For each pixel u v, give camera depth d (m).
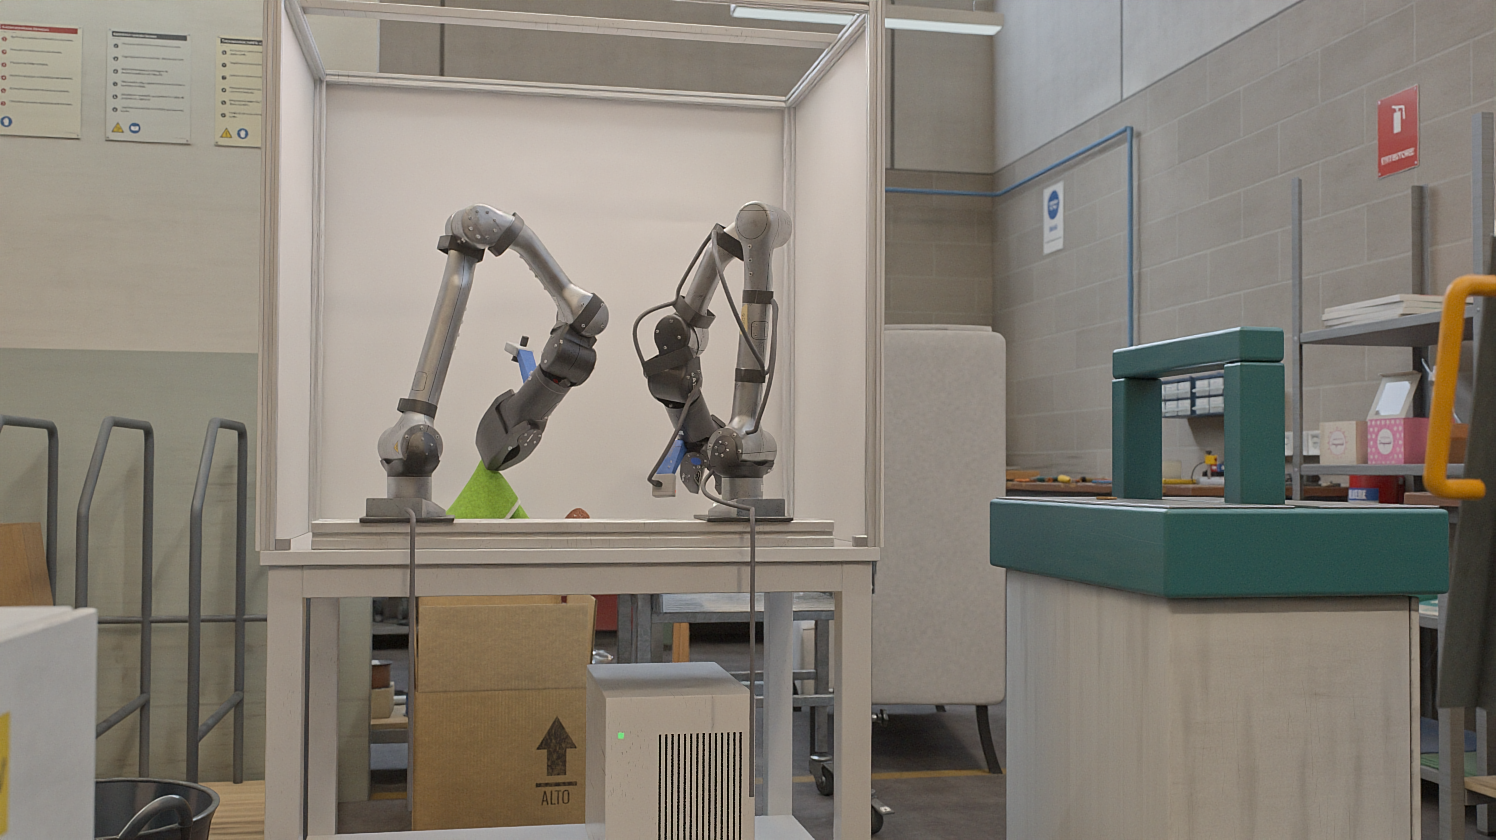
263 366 1.949
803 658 4.053
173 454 3.625
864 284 2.217
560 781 3.156
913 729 4.769
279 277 1.969
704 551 2.065
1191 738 1.813
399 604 7.218
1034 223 7.325
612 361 2.646
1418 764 1.881
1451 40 4.222
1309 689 1.849
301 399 2.396
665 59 7.564
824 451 2.459
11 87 3.565
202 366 3.645
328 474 2.540
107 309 3.602
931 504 4.030
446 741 3.100
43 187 3.578
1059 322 7.002
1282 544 1.813
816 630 3.821
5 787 0.912
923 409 4.037
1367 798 1.862
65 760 1.027
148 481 3.554
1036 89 7.317
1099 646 2.008
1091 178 6.659
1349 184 4.705
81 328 3.588
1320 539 1.824
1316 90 4.894
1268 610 1.840
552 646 3.156
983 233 7.906
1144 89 6.144
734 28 2.329
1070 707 2.102
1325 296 4.830
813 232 2.555
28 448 3.556
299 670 1.959
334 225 2.552
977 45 7.925
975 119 7.912
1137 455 2.273
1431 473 1.075
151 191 3.630
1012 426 7.593
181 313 3.637
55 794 1.007
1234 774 1.824
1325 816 1.849
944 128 7.874
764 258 2.113
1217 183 5.536
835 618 2.152
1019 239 7.523
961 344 4.044
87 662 1.075
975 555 4.028
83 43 3.605
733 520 2.076
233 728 3.639
